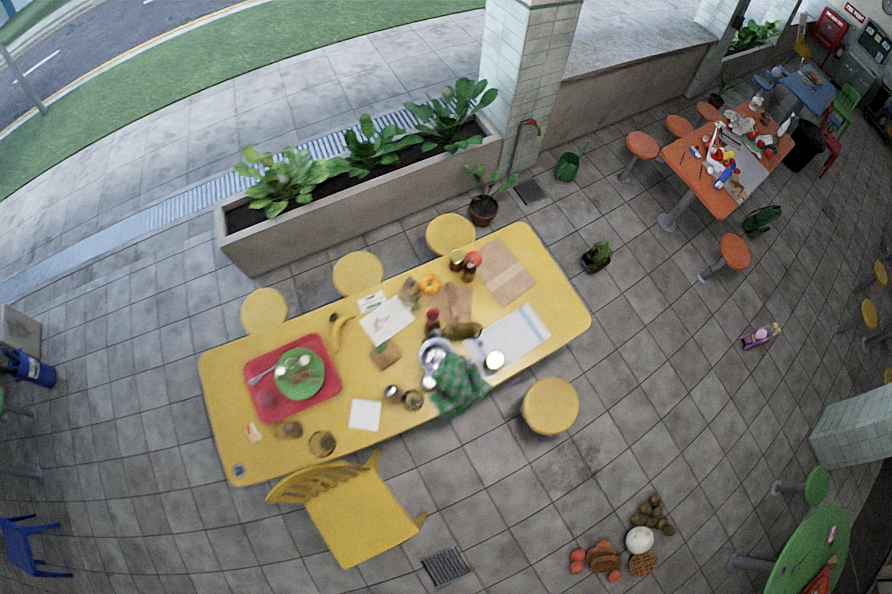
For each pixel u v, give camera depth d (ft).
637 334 7.012
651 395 6.154
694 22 10.392
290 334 4.827
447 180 8.581
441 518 4.971
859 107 13.946
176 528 4.186
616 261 8.132
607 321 7.249
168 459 5.132
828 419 4.382
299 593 3.785
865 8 10.723
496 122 8.344
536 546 4.516
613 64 8.122
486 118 8.709
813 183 9.612
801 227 8.440
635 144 8.494
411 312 5.077
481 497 5.211
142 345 6.627
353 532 3.844
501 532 4.754
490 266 5.495
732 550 3.483
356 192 7.381
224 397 4.179
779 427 5.031
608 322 7.233
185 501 4.632
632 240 8.467
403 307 5.121
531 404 5.072
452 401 4.303
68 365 5.903
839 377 5.256
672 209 8.368
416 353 4.716
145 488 4.581
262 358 4.527
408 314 5.057
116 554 3.255
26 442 4.134
